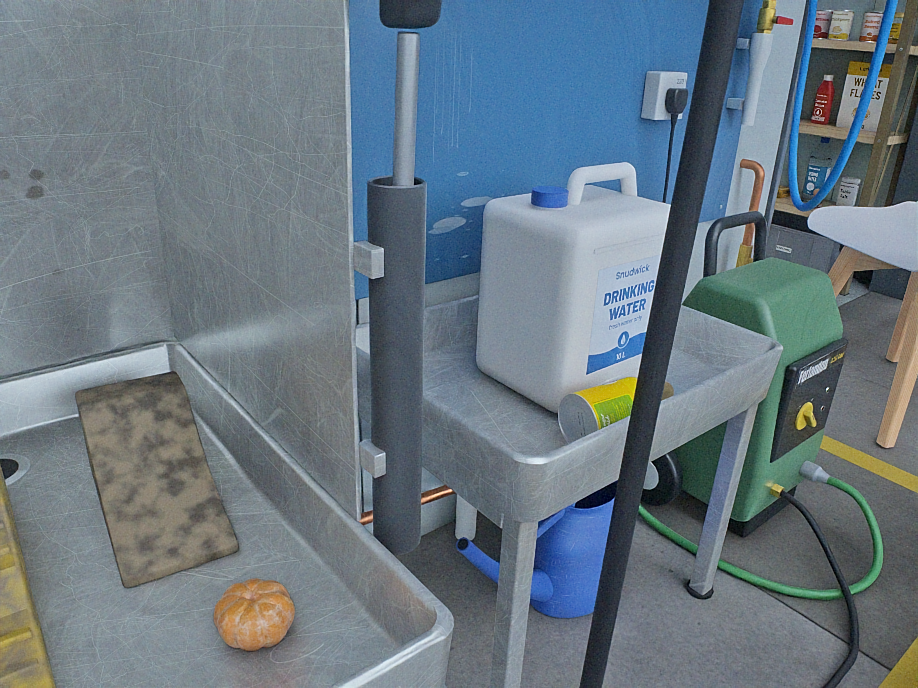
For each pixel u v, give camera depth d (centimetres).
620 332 95.8
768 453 125.4
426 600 49.2
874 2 262.8
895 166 271.1
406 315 48.6
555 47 110.9
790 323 121.7
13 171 70.6
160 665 50.6
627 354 98.8
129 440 65.3
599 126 123.7
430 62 97.4
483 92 105.0
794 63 161.1
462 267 114.7
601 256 87.5
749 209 161.4
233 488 70.8
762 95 156.7
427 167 103.4
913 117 258.9
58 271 76.8
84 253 77.9
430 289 114.1
